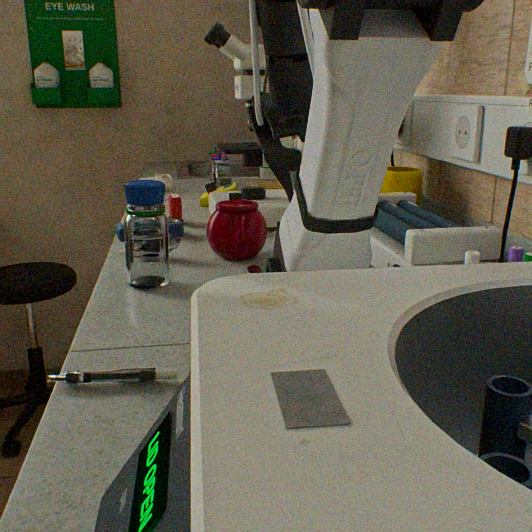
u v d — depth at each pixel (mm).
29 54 2062
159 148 2223
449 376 310
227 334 243
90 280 2321
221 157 1496
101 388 543
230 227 914
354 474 155
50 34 2048
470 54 974
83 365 588
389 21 311
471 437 332
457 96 949
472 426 330
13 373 2365
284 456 162
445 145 998
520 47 833
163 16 2098
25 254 2251
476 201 977
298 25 526
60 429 478
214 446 167
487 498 145
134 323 694
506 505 143
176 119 2204
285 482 151
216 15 2125
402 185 1032
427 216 892
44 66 2011
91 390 540
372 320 257
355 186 378
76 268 2298
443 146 1005
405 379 275
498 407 268
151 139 2209
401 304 276
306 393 194
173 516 223
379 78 318
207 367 214
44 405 2259
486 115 862
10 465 1899
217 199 1194
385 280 311
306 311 268
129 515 269
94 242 2282
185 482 232
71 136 2160
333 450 165
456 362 310
